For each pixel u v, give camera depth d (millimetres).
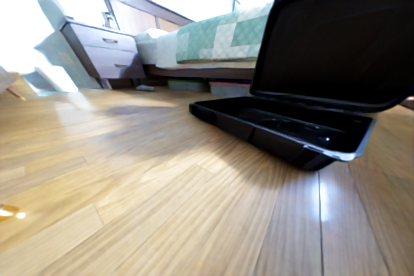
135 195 184
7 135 342
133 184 202
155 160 259
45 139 327
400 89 312
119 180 209
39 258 120
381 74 321
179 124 448
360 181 220
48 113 526
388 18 275
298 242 136
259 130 263
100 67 1048
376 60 316
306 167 207
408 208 176
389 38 287
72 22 819
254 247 132
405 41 275
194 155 278
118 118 490
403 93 303
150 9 1333
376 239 141
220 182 210
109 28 958
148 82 1797
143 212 162
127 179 211
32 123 423
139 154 277
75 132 369
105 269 114
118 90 1253
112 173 223
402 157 292
